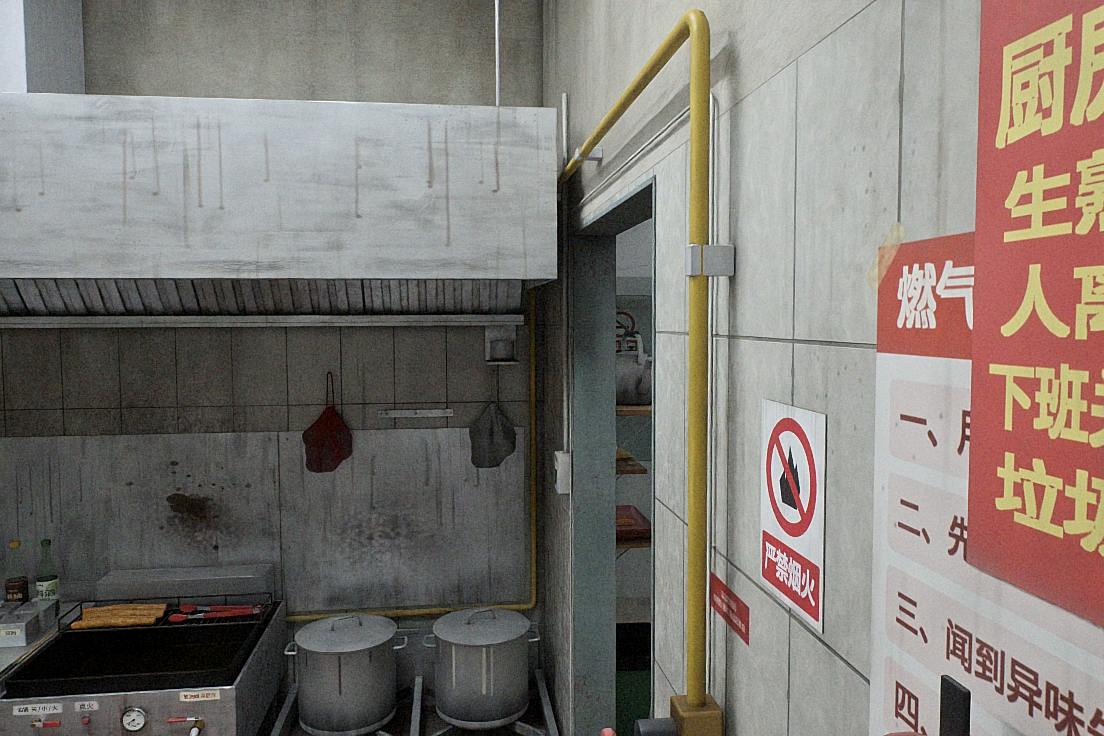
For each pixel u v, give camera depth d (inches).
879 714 27.37
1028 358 20.02
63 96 76.95
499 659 105.59
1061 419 18.96
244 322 112.04
